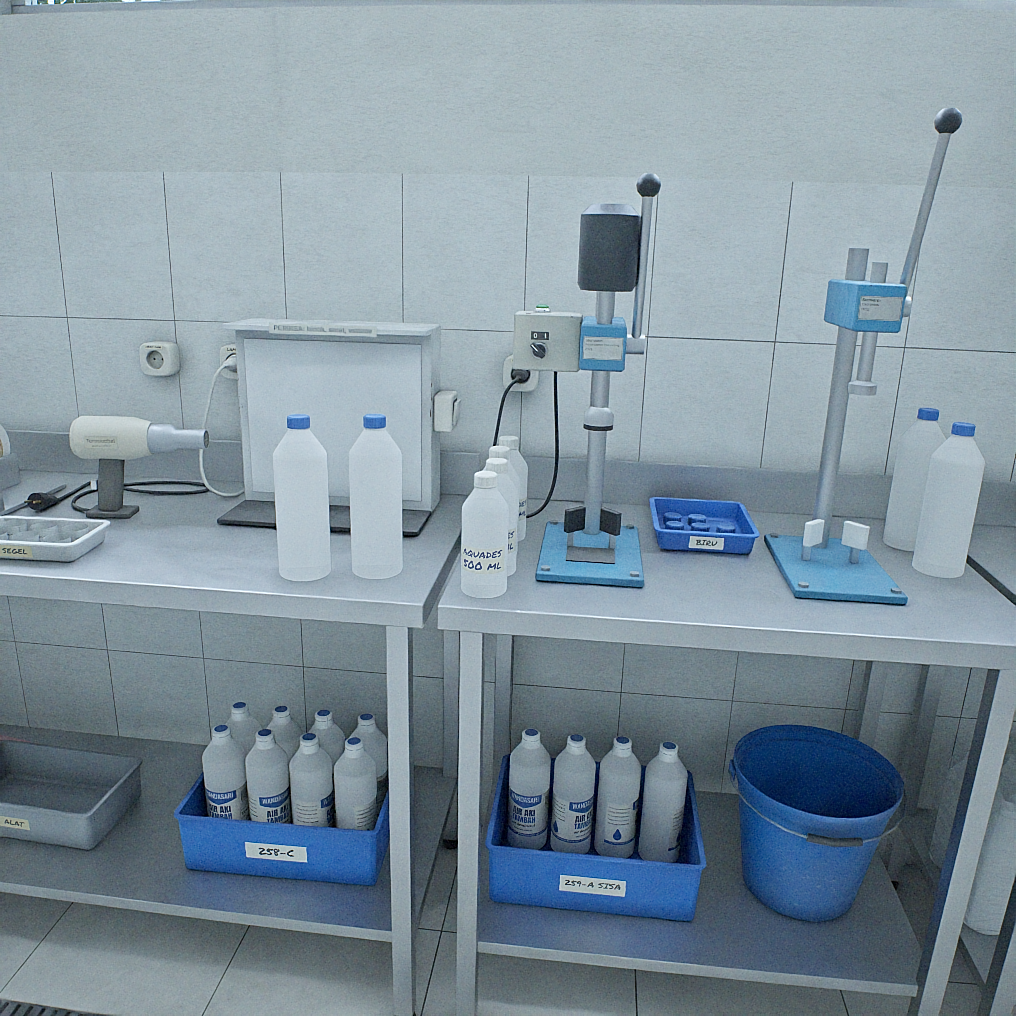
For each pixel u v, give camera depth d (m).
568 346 1.416
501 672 1.849
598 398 1.334
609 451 1.775
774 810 1.467
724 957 1.454
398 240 1.700
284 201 1.704
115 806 1.734
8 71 1.691
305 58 1.620
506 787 1.806
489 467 1.319
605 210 1.226
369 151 1.657
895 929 1.520
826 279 1.626
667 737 1.953
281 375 1.600
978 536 1.613
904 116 1.528
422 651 1.963
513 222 1.664
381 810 1.616
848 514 1.711
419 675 1.982
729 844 1.739
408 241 1.698
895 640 1.175
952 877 1.308
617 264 1.243
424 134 1.636
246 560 1.397
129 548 1.437
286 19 1.603
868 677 1.759
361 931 1.502
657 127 1.583
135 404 1.869
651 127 1.585
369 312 1.749
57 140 1.721
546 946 1.471
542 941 1.481
